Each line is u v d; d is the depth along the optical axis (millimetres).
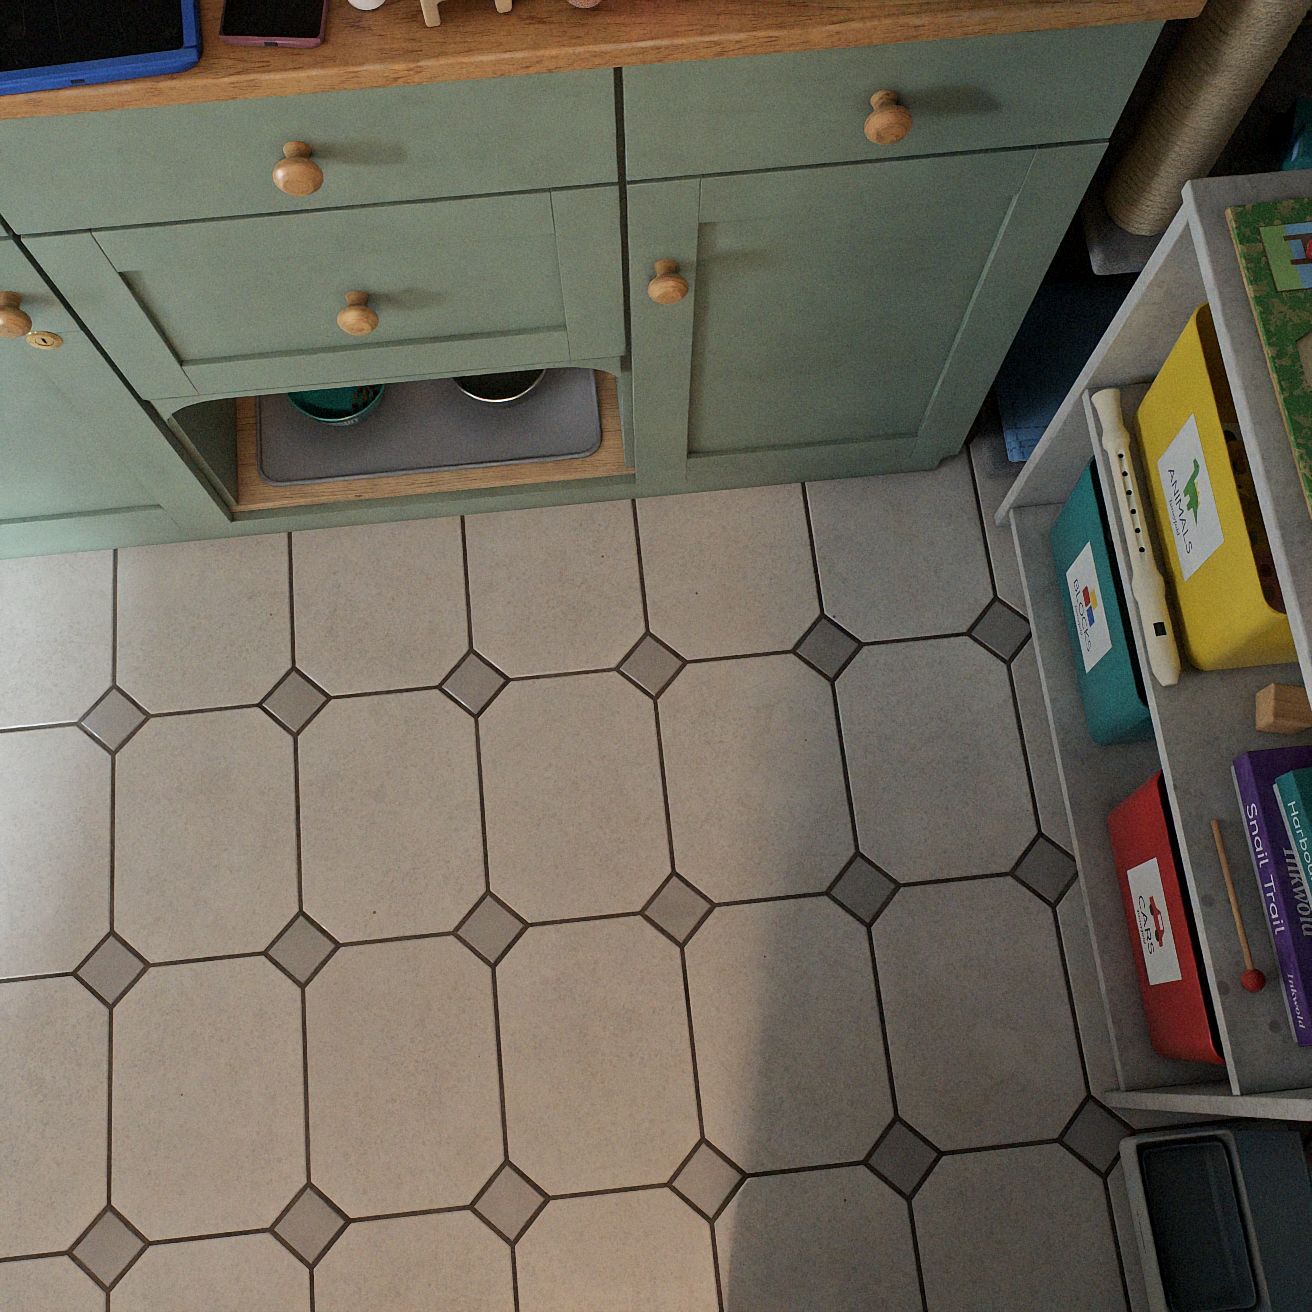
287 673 1777
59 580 1811
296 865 1703
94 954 1671
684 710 1762
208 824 1717
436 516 1834
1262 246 1125
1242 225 1130
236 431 1797
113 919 1685
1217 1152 1580
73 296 1257
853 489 1852
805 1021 1650
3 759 1741
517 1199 1591
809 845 1712
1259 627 1217
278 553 1823
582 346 1438
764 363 1531
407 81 1009
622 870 1702
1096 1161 1605
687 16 1006
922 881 1701
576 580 1813
